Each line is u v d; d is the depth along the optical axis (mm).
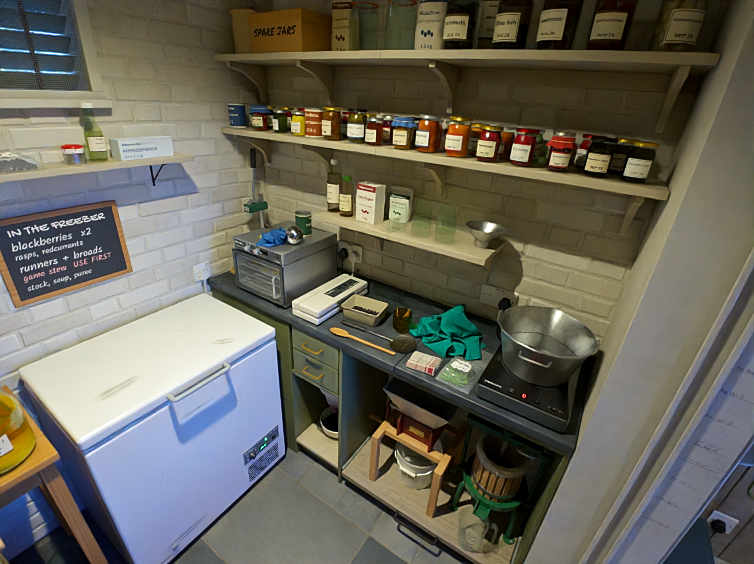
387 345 1447
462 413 1796
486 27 1107
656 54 804
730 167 657
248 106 1785
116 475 1146
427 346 1447
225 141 1735
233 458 1603
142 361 1339
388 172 1572
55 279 1303
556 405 1115
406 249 1651
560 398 1144
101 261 1418
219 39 1566
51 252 1270
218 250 1882
